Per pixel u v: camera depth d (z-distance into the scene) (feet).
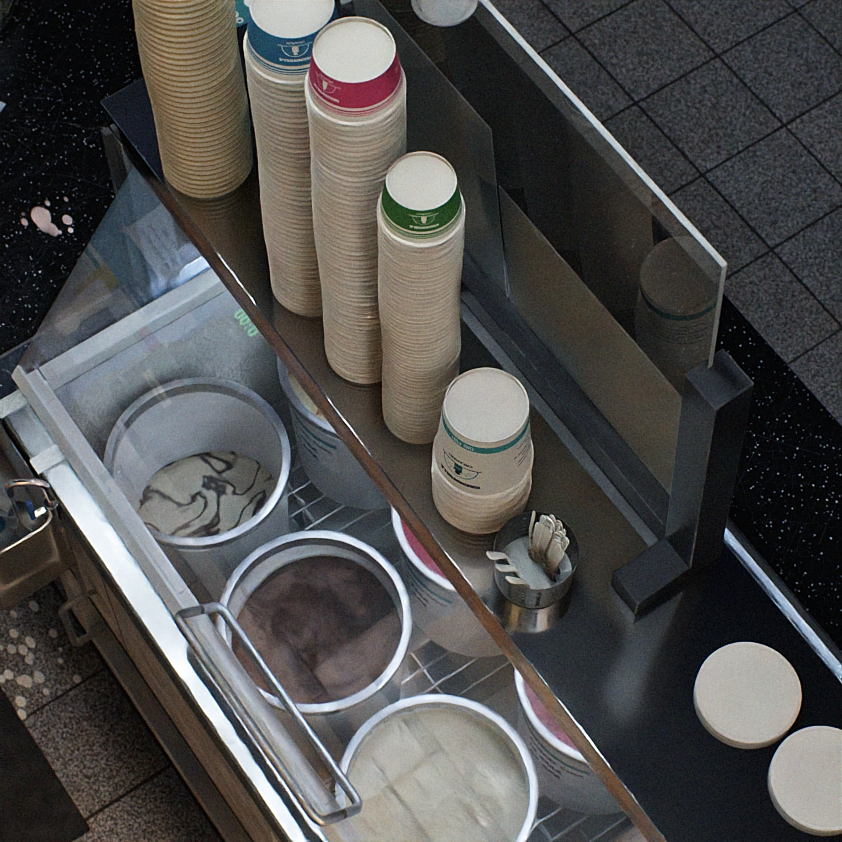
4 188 8.899
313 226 6.166
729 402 5.338
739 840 6.055
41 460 7.998
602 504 6.599
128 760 10.405
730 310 8.609
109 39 9.305
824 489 8.199
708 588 6.456
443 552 6.519
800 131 12.364
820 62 12.625
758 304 11.758
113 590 7.884
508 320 6.798
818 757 6.157
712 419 5.380
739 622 6.399
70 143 9.018
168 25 6.330
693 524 6.081
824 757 6.157
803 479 8.221
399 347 6.153
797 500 8.175
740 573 6.482
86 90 9.162
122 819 10.251
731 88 12.519
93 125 9.066
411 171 5.595
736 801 6.114
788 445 8.296
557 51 12.650
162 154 7.081
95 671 10.642
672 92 12.501
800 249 11.944
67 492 7.941
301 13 5.707
